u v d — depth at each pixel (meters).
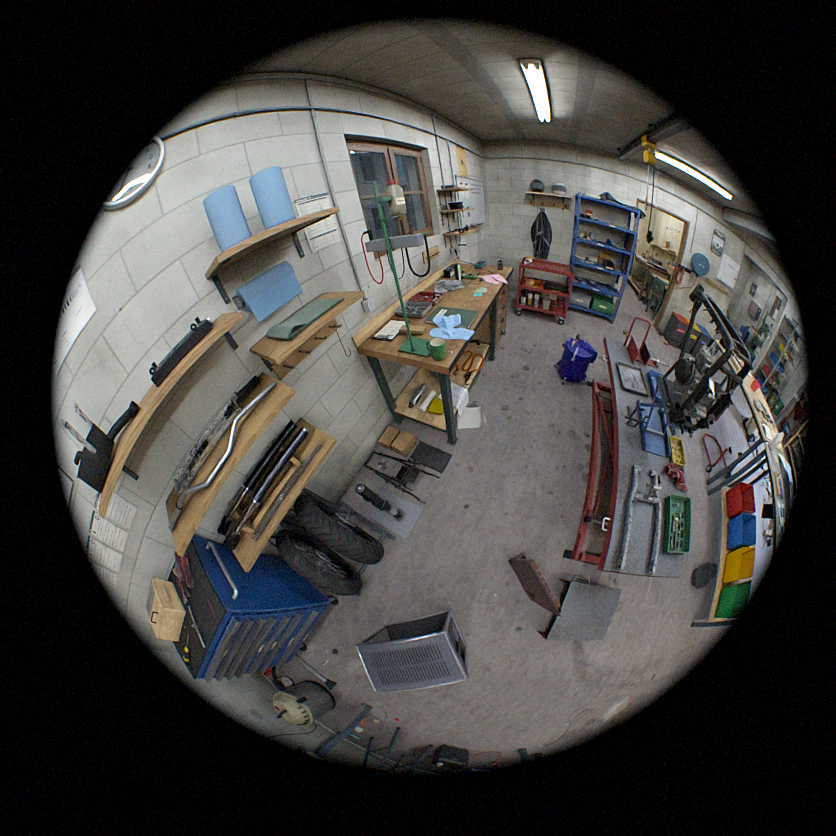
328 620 0.883
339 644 0.754
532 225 2.514
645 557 0.511
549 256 2.760
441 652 0.507
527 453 1.586
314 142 0.475
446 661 0.471
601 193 1.551
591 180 1.485
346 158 0.670
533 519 1.248
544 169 1.720
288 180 0.520
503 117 0.899
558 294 2.355
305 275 0.846
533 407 1.861
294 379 0.982
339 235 0.906
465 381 1.919
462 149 1.461
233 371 0.675
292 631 0.521
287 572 0.871
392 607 0.972
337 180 0.718
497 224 2.770
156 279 0.259
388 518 1.403
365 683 0.531
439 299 1.563
